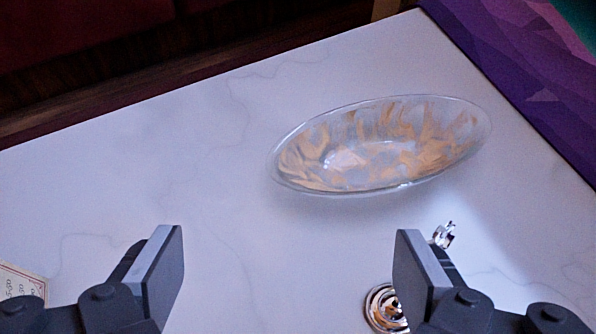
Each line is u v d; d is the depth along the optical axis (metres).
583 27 0.530
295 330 0.341
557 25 0.527
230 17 0.920
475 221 0.393
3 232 0.381
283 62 0.496
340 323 0.344
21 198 0.399
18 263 0.366
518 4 0.545
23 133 0.777
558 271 0.369
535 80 0.482
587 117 0.455
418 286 0.123
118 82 0.892
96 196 0.401
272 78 0.482
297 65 0.493
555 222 0.394
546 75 0.486
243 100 0.465
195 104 0.461
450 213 0.397
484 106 0.465
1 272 0.310
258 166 0.421
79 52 0.821
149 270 0.118
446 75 0.489
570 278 0.366
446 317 0.101
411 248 0.134
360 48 0.510
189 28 0.894
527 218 0.395
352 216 0.394
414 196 0.406
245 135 0.441
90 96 0.871
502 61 0.496
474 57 0.499
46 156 0.424
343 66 0.494
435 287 0.115
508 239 0.384
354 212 0.396
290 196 0.404
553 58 0.501
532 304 0.106
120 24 0.750
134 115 0.452
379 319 0.337
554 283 0.363
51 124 0.789
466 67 0.496
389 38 0.519
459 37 0.517
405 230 0.145
